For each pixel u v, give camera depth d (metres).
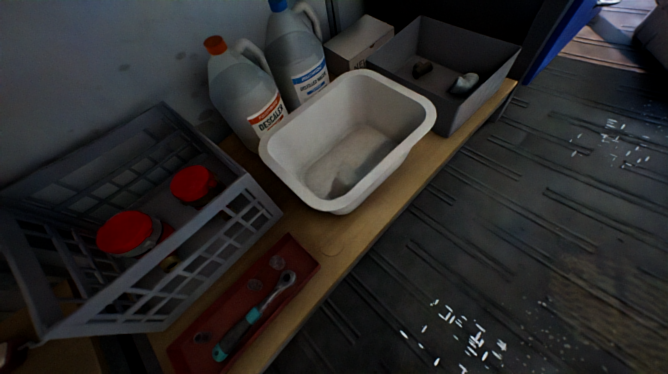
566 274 0.651
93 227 0.649
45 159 0.586
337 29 0.925
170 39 0.607
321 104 0.629
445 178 0.820
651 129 0.812
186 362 0.511
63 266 0.738
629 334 0.590
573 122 0.858
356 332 0.643
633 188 0.734
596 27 1.048
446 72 0.812
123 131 0.584
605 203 0.723
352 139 0.730
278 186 0.688
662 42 0.898
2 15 0.466
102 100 0.587
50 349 0.607
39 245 0.605
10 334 0.637
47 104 0.543
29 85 0.517
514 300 0.636
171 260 0.558
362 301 0.675
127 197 0.738
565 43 0.824
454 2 0.779
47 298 0.423
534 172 0.791
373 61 0.743
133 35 0.564
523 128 0.873
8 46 0.484
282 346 0.544
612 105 0.870
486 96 0.698
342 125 0.716
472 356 0.594
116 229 0.536
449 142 0.683
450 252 0.706
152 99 0.645
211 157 0.762
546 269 0.660
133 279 0.420
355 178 0.663
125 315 0.451
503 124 0.892
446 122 0.647
